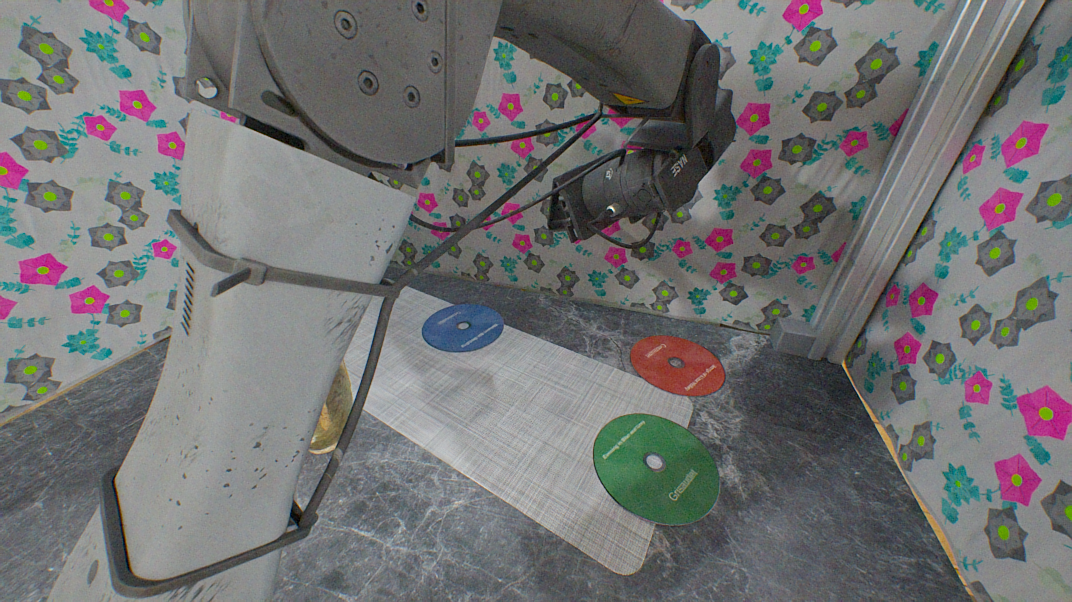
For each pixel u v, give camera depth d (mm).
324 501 335
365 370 144
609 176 371
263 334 112
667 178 323
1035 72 308
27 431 393
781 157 452
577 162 523
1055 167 281
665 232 538
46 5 381
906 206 405
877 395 428
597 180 385
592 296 625
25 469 356
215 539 122
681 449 383
